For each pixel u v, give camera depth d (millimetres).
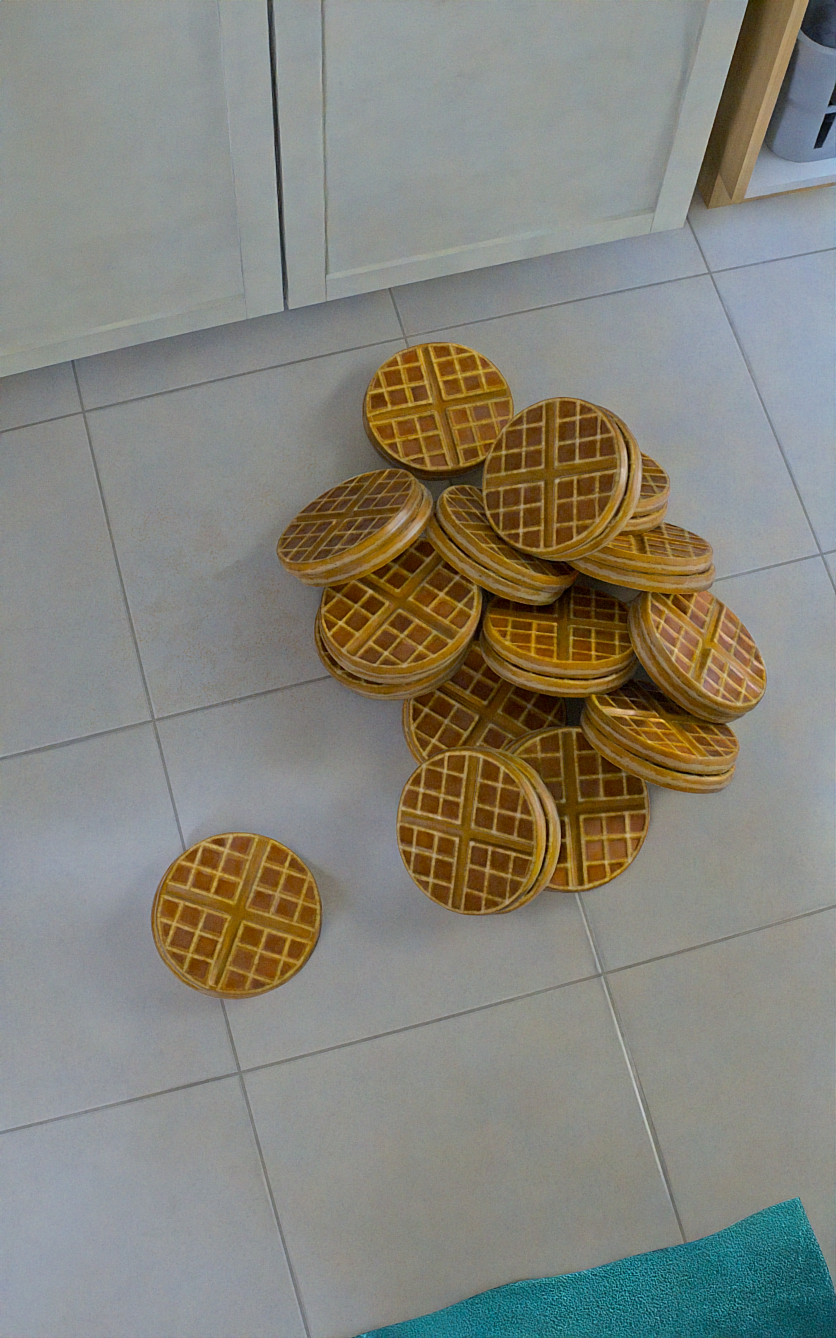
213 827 1901
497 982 1853
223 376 2097
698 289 2167
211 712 1948
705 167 2176
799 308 2164
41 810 1900
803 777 1946
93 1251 1737
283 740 1939
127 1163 1771
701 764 1809
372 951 1860
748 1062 1832
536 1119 1803
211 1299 1725
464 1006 1843
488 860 1811
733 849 1914
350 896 1880
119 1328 1711
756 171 2119
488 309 2144
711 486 2070
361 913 1874
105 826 1897
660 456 2081
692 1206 1776
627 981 1858
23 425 2065
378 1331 1711
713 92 1856
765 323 2154
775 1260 1750
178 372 2097
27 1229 1742
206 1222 1753
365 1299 1732
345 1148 1786
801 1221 1764
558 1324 1721
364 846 1900
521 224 2019
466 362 2074
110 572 2002
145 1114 1789
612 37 1735
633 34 1739
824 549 2047
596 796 1869
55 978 1836
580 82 1793
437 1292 1737
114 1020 1823
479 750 1813
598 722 1832
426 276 2054
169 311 1981
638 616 1880
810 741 1962
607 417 1859
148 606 1989
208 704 1951
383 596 1908
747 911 1890
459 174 1892
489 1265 1748
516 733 1916
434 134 1812
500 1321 1718
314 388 2096
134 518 2027
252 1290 1730
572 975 1859
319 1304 1728
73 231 1793
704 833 1919
